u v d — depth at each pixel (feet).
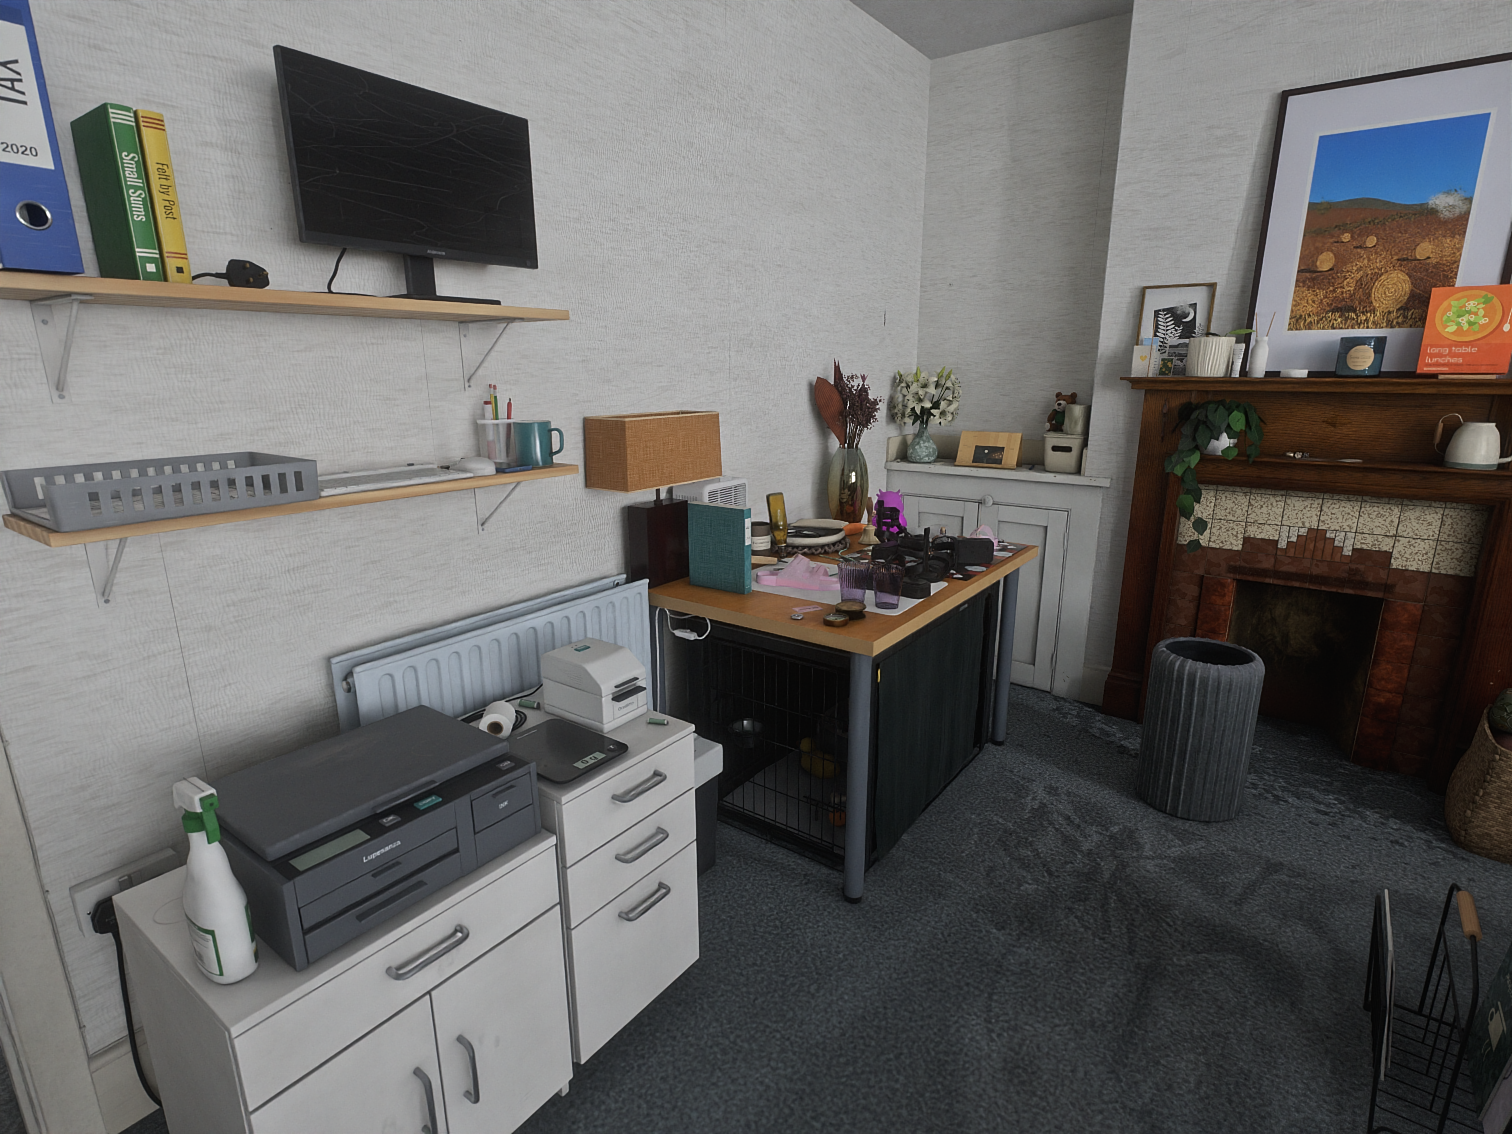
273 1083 3.303
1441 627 8.210
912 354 11.684
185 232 4.309
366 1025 3.619
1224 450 8.530
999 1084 4.946
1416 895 6.699
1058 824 7.744
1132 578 9.694
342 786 3.894
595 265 6.634
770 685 8.859
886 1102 4.827
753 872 7.020
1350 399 8.258
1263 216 8.301
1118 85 9.586
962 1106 4.800
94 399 4.099
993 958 5.997
